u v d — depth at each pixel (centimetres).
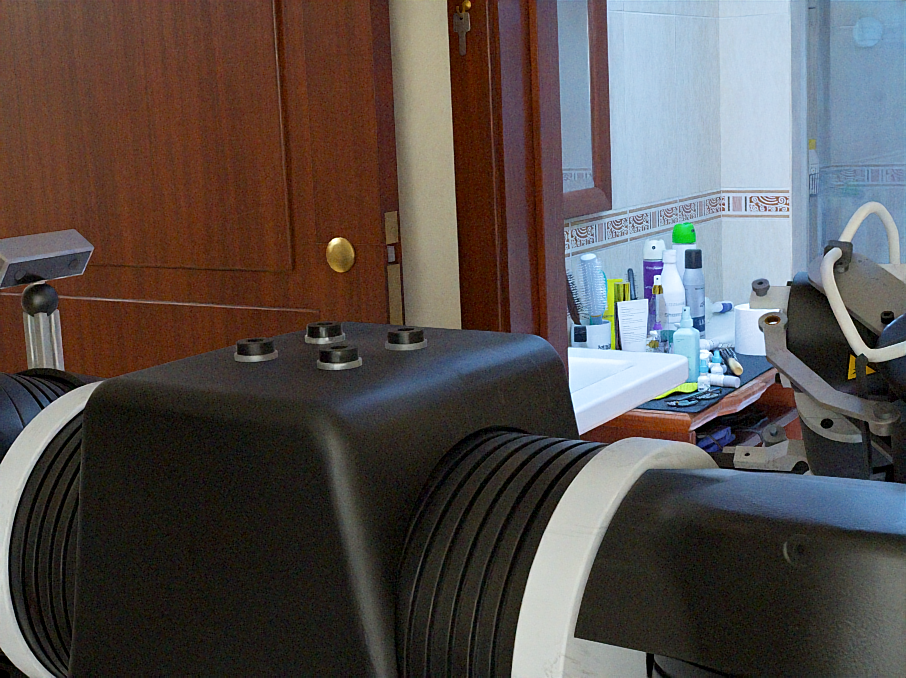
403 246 182.0
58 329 106.8
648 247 322.4
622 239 326.4
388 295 165.8
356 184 164.9
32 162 195.3
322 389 34.6
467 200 174.1
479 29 169.2
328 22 163.2
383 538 33.4
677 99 349.8
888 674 26.7
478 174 172.6
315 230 169.3
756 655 28.0
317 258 169.9
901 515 28.0
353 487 32.9
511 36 171.9
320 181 167.7
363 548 33.0
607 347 299.3
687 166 357.4
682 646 29.3
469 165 173.1
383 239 164.3
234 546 35.0
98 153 188.0
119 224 188.0
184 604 36.5
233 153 175.0
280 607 34.5
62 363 107.3
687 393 272.3
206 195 178.7
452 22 171.0
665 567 30.3
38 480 41.8
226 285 180.2
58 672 42.8
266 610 34.7
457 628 32.5
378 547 33.2
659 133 341.4
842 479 34.4
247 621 35.2
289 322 174.0
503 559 32.5
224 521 35.1
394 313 166.9
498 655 32.0
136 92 182.3
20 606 41.6
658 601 30.0
